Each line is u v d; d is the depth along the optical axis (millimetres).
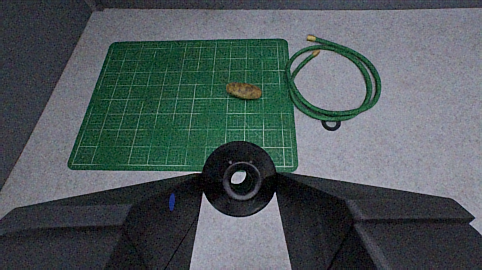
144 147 528
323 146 514
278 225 449
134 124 555
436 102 550
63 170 515
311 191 66
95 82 618
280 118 546
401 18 672
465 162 487
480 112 534
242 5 705
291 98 568
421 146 505
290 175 106
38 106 572
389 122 533
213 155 124
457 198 457
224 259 427
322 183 73
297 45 645
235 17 704
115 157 520
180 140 532
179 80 606
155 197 57
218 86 592
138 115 565
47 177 509
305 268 73
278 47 641
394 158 496
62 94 605
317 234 61
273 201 468
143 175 502
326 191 57
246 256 428
